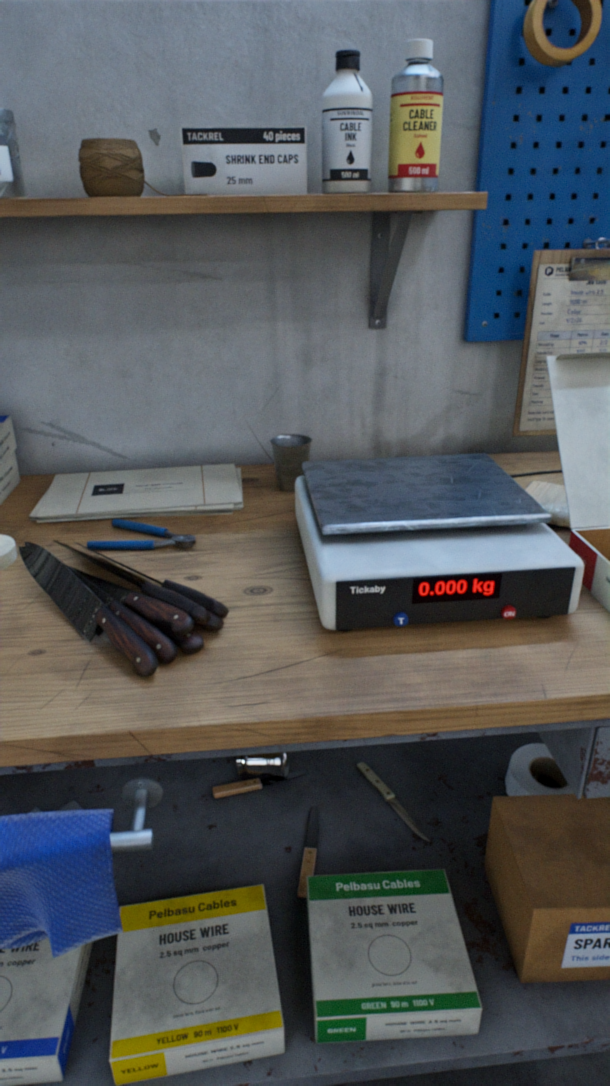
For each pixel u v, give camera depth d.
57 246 1.172
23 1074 0.988
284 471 1.211
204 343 1.261
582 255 1.193
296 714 0.694
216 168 0.982
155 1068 0.993
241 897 1.196
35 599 0.905
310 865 1.309
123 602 0.845
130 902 1.258
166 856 1.346
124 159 0.994
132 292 1.213
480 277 1.241
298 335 1.272
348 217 1.198
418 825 1.405
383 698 0.715
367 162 1.027
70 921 0.647
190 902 1.189
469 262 1.248
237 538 1.062
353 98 0.982
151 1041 0.992
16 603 0.896
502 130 1.148
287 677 0.749
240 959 1.098
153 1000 1.043
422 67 0.984
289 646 0.801
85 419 1.296
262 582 0.937
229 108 1.114
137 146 1.020
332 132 1.005
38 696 0.725
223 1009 1.030
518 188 1.187
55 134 1.105
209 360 1.274
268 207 0.961
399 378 1.323
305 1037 1.051
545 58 1.066
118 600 0.852
